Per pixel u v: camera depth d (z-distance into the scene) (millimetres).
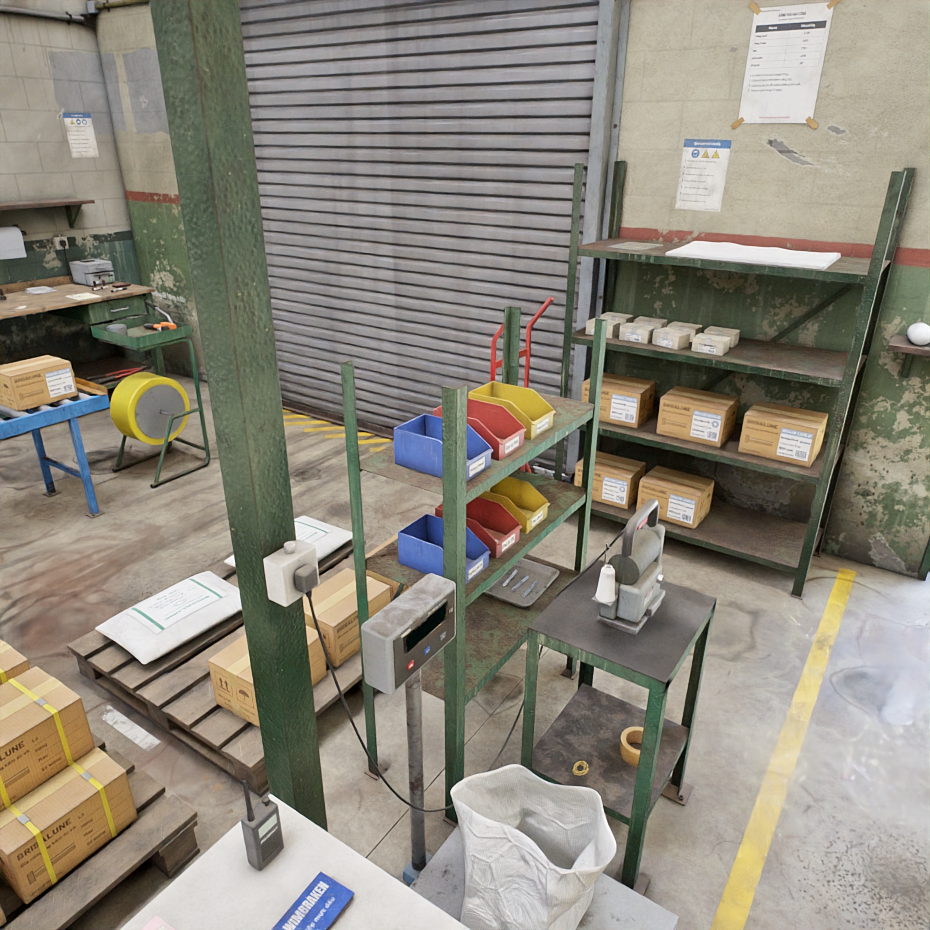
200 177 975
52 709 1830
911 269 2910
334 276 4623
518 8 3370
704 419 3217
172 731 2405
